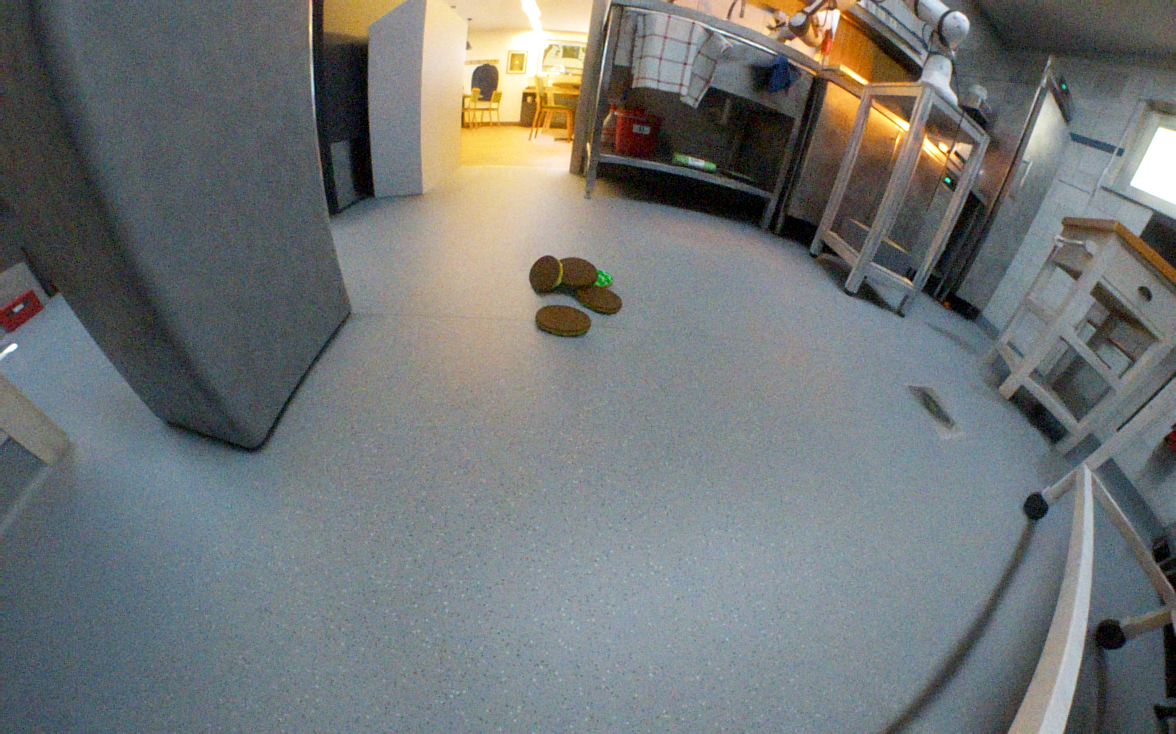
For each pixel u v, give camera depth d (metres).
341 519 0.270
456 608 0.239
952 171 0.945
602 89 0.964
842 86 0.811
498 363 0.495
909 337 0.884
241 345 0.249
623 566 0.301
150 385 0.180
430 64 0.876
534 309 0.614
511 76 5.607
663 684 0.208
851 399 0.554
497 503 0.333
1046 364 0.936
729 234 1.220
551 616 0.252
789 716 0.171
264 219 0.254
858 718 0.150
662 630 0.251
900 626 0.224
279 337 0.323
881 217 0.795
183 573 0.133
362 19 0.616
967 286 1.349
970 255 1.249
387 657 0.183
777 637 0.241
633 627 0.252
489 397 0.443
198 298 0.173
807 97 0.926
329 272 0.430
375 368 0.444
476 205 1.080
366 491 0.304
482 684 0.189
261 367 0.288
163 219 0.110
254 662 0.119
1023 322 1.127
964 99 0.822
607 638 0.242
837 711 0.163
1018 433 0.569
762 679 0.206
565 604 0.263
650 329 0.617
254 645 0.131
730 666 0.221
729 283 0.841
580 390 0.478
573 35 5.030
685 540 0.329
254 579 0.178
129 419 0.203
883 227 0.811
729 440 0.444
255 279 0.261
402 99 0.890
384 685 0.162
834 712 0.163
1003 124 0.716
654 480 0.384
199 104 0.102
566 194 1.302
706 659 0.228
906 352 0.782
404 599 0.231
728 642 0.241
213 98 0.114
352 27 0.595
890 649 0.204
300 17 0.160
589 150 1.224
